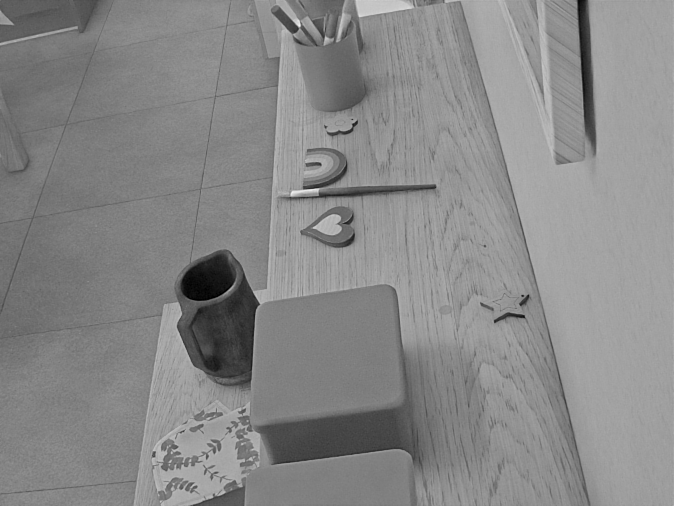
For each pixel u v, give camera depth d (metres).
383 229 1.023
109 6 4.766
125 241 3.238
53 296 3.081
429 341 0.889
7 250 3.321
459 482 0.765
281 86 1.286
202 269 1.562
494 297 0.918
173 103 3.888
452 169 1.082
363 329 0.803
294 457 0.773
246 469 1.442
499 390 0.831
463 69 1.241
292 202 1.086
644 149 0.376
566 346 0.751
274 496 0.688
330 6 1.256
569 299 0.690
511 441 0.787
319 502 0.678
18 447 2.601
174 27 4.432
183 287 1.538
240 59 4.072
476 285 0.935
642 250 0.410
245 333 1.531
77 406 2.687
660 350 0.401
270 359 0.794
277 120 1.223
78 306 3.022
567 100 0.470
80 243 3.275
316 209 1.069
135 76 4.129
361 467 0.695
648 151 0.369
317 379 0.769
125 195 3.447
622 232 0.450
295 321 0.824
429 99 1.200
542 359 0.848
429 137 1.137
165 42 4.329
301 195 1.085
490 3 0.932
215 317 1.496
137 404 2.656
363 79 1.264
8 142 3.632
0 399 2.758
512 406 0.815
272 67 3.969
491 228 0.995
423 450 0.796
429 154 1.111
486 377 0.844
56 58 4.422
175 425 1.539
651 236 0.388
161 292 3.005
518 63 0.778
